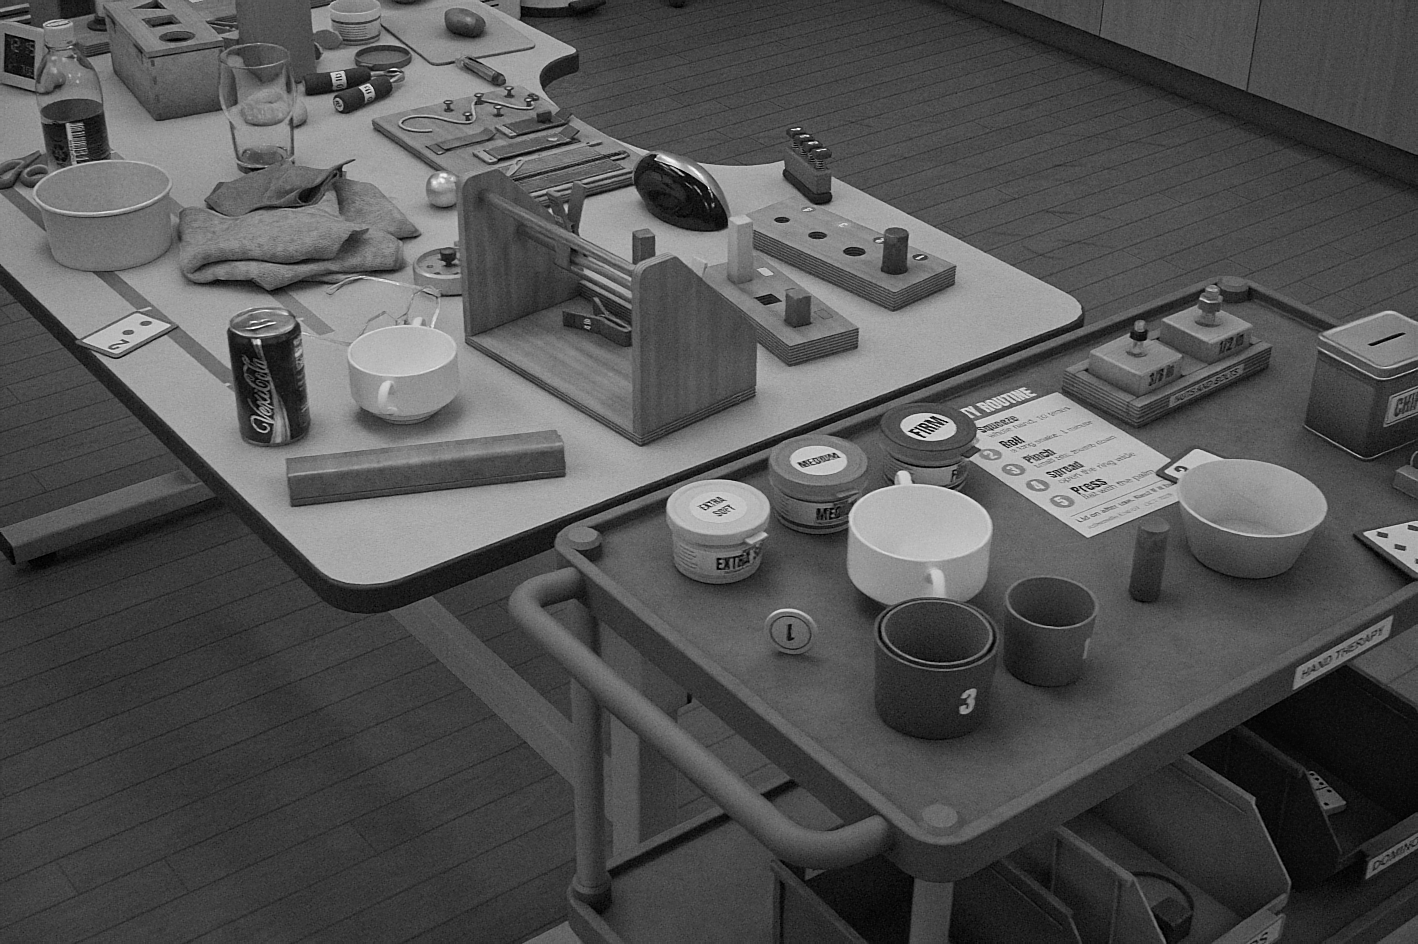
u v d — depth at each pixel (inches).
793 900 62.98
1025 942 63.51
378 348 77.56
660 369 74.06
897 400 68.50
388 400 74.66
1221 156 176.42
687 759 52.19
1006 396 69.72
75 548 122.03
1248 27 176.43
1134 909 63.11
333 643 114.04
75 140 89.97
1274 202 168.03
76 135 89.87
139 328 82.58
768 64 195.03
